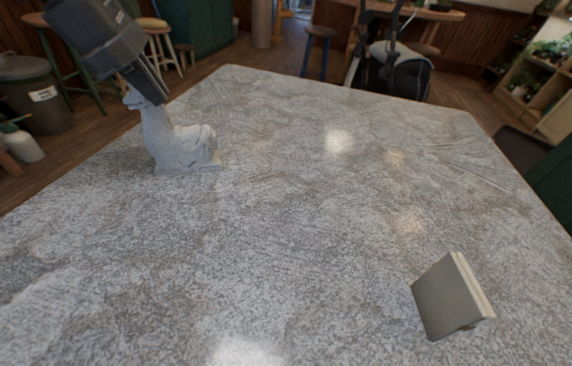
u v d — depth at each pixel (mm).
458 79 3749
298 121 595
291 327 257
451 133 652
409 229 380
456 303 231
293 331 254
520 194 486
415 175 489
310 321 264
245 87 707
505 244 382
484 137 660
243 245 322
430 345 261
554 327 293
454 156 564
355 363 240
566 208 717
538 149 1457
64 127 1578
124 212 337
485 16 3379
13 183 1239
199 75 2587
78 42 239
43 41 1471
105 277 271
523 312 302
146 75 296
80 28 232
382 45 1284
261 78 776
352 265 320
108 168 396
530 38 3200
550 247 389
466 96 3185
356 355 245
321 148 519
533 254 374
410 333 267
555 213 745
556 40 2837
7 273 261
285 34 4563
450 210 424
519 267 352
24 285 255
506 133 1571
